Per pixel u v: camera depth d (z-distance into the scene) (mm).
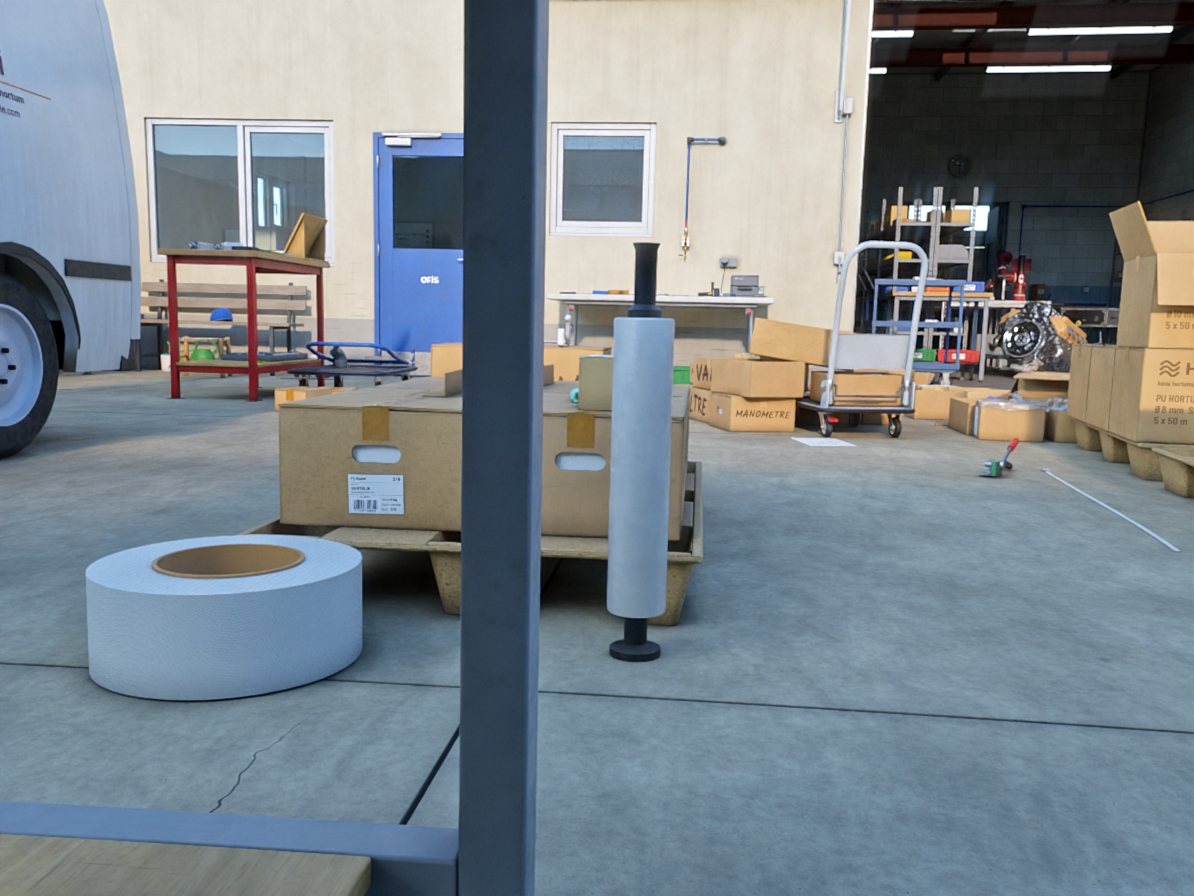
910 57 13397
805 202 8645
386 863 601
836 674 1534
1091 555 2409
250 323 6083
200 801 1093
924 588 2060
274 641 1393
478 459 566
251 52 8945
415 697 1400
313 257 7123
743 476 3538
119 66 9074
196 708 1347
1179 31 12712
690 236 8772
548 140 8789
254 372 6119
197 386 7273
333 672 1474
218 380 7988
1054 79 14849
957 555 2371
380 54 8839
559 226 8920
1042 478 3664
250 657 1379
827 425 4824
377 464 1833
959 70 14822
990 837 1056
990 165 15074
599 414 1784
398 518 1842
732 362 5082
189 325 9306
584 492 1801
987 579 2149
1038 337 11376
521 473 565
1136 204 3592
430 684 1453
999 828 1075
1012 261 13539
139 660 1367
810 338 5070
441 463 1821
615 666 1544
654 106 8669
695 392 5624
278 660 1399
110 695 1388
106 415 5095
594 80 8690
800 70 8519
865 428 5361
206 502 2814
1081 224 15054
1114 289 15122
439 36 8771
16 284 3538
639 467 1522
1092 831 1076
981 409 4903
